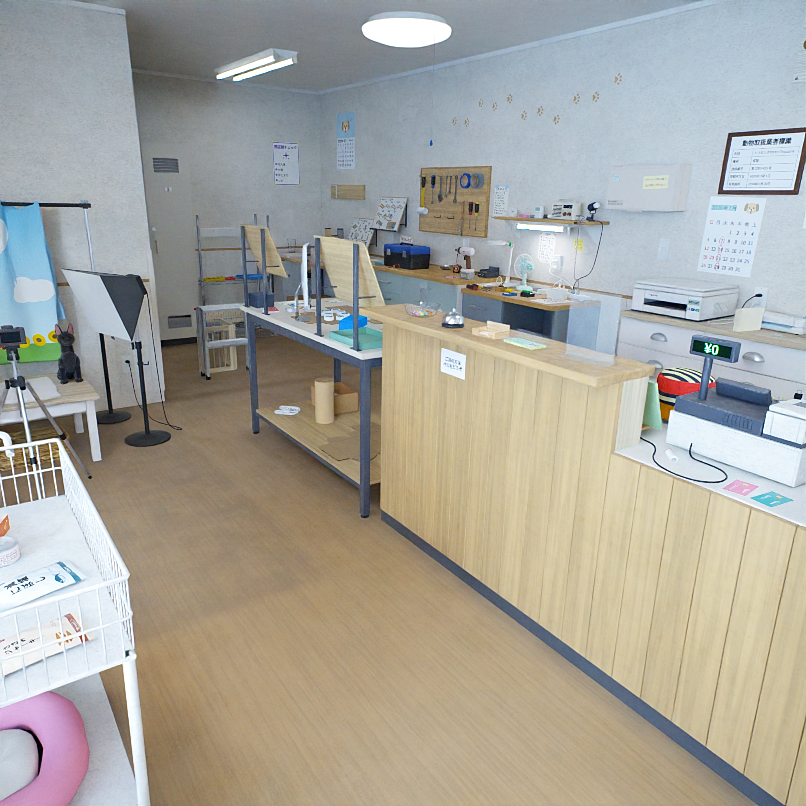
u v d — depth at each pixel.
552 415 2.025
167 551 2.737
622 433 1.871
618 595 1.921
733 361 1.770
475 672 2.087
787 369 2.970
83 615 1.305
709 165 3.576
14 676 1.145
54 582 1.378
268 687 2.007
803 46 3.123
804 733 1.535
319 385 3.728
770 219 3.362
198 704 1.939
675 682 1.806
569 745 1.825
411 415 2.676
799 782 1.566
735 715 1.672
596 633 2.017
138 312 3.606
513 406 2.163
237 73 5.609
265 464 3.614
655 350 3.509
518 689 2.021
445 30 3.871
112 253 4.208
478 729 1.869
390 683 2.032
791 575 1.498
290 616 2.337
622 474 1.839
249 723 1.874
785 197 3.290
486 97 4.871
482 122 4.944
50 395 3.465
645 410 2.027
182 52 5.075
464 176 5.141
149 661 2.109
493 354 2.043
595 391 1.872
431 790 1.680
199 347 5.205
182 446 3.841
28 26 3.682
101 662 1.179
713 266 3.639
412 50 4.762
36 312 3.861
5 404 3.318
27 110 3.773
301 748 1.794
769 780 1.627
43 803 1.313
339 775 1.716
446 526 2.592
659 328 3.465
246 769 1.729
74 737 1.464
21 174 3.833
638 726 1.898
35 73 3.751
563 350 2.015
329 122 6.774
